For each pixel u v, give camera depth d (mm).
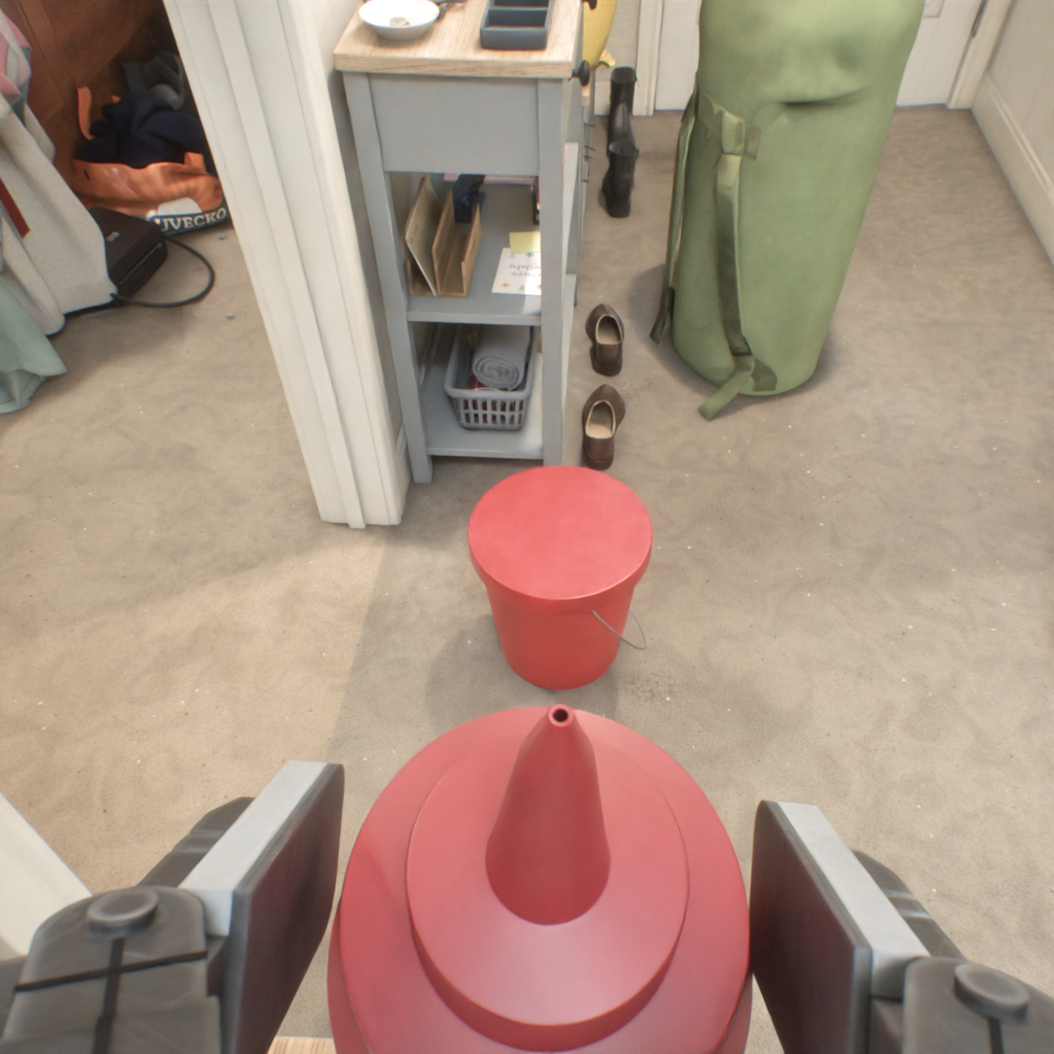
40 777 1412
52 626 1606
